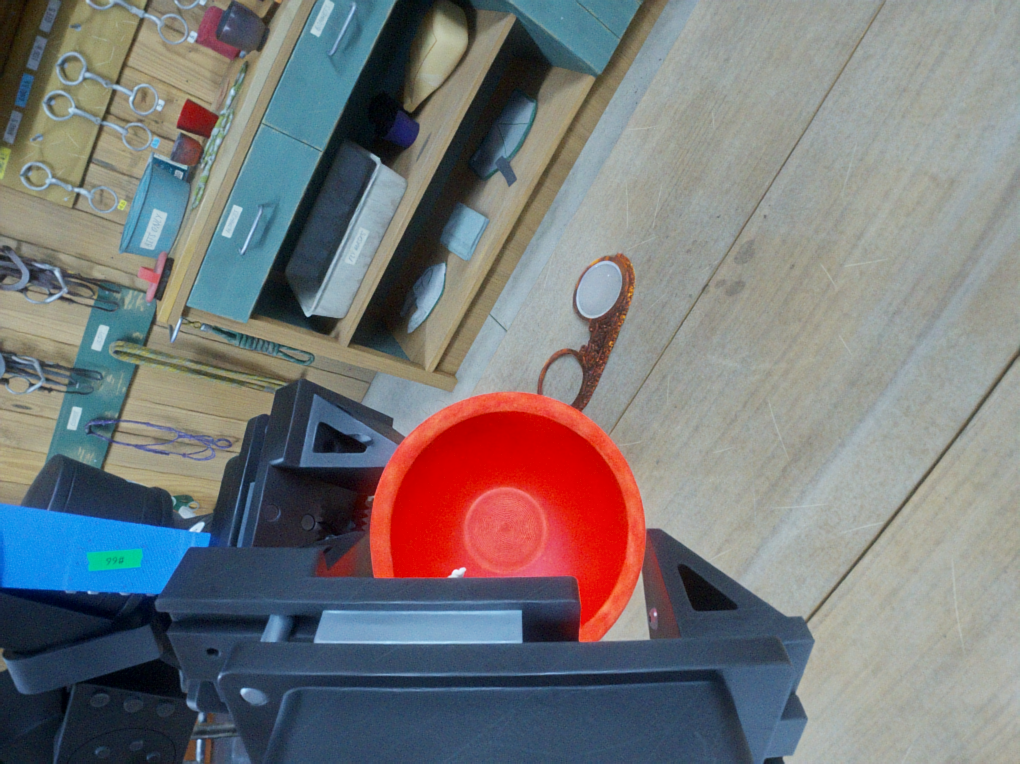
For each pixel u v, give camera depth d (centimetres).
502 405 18.5
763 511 29.3
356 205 183.2
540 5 142.7
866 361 27.3
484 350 187.0
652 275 38.2
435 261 197.8
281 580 12.6
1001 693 20.5
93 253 167.9
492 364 48.2
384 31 172.6
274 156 133.4
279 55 123.1
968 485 23.1
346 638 11.6
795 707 14.6
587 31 151.6
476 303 185.2
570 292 43.5
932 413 24.7
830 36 32.3
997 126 24.9
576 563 19.0
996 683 20.7
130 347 178.8
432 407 201.0
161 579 21.6
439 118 156.8
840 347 28.3
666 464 34.2
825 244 30.0
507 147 178.2
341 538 17.2
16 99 139.0
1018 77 24.5
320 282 189.7
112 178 160.7
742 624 14.7
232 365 205.9
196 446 214.8
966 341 24.3
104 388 186.6
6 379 166.9
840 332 28.5
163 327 188.5
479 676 10.7
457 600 12.2
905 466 25.0
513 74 190.3
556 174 174.9
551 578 12.7
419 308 193.6
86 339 176.7
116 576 20.7
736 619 14.8
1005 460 22.3
